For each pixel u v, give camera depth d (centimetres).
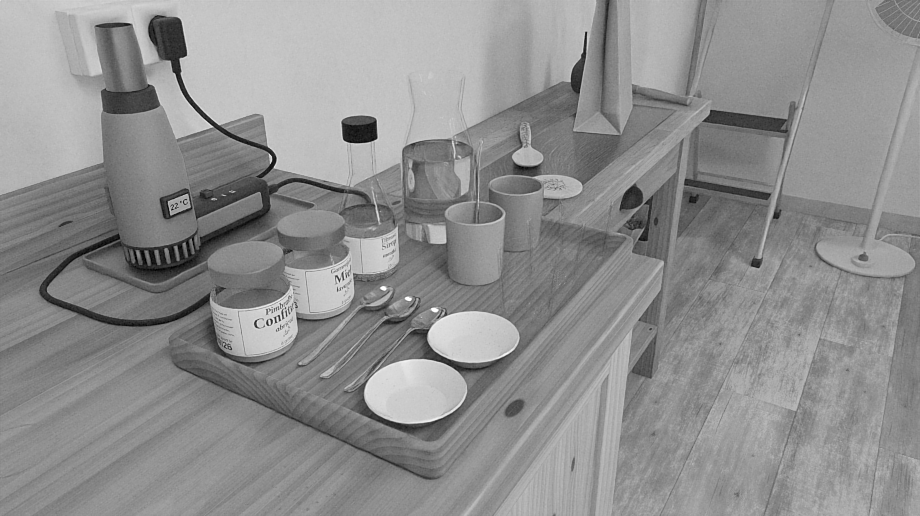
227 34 99.5
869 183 296.3
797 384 207.2
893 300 248.2
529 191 83.0
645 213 232.0
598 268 77.5
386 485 50.8
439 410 56.1
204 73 97.7
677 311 243.0
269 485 50.9
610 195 128.8
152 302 73.7
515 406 58.3
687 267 270.9
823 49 286.2
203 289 76.0
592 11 205.5
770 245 286.6
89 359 64.9
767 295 251.9
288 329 62.6
